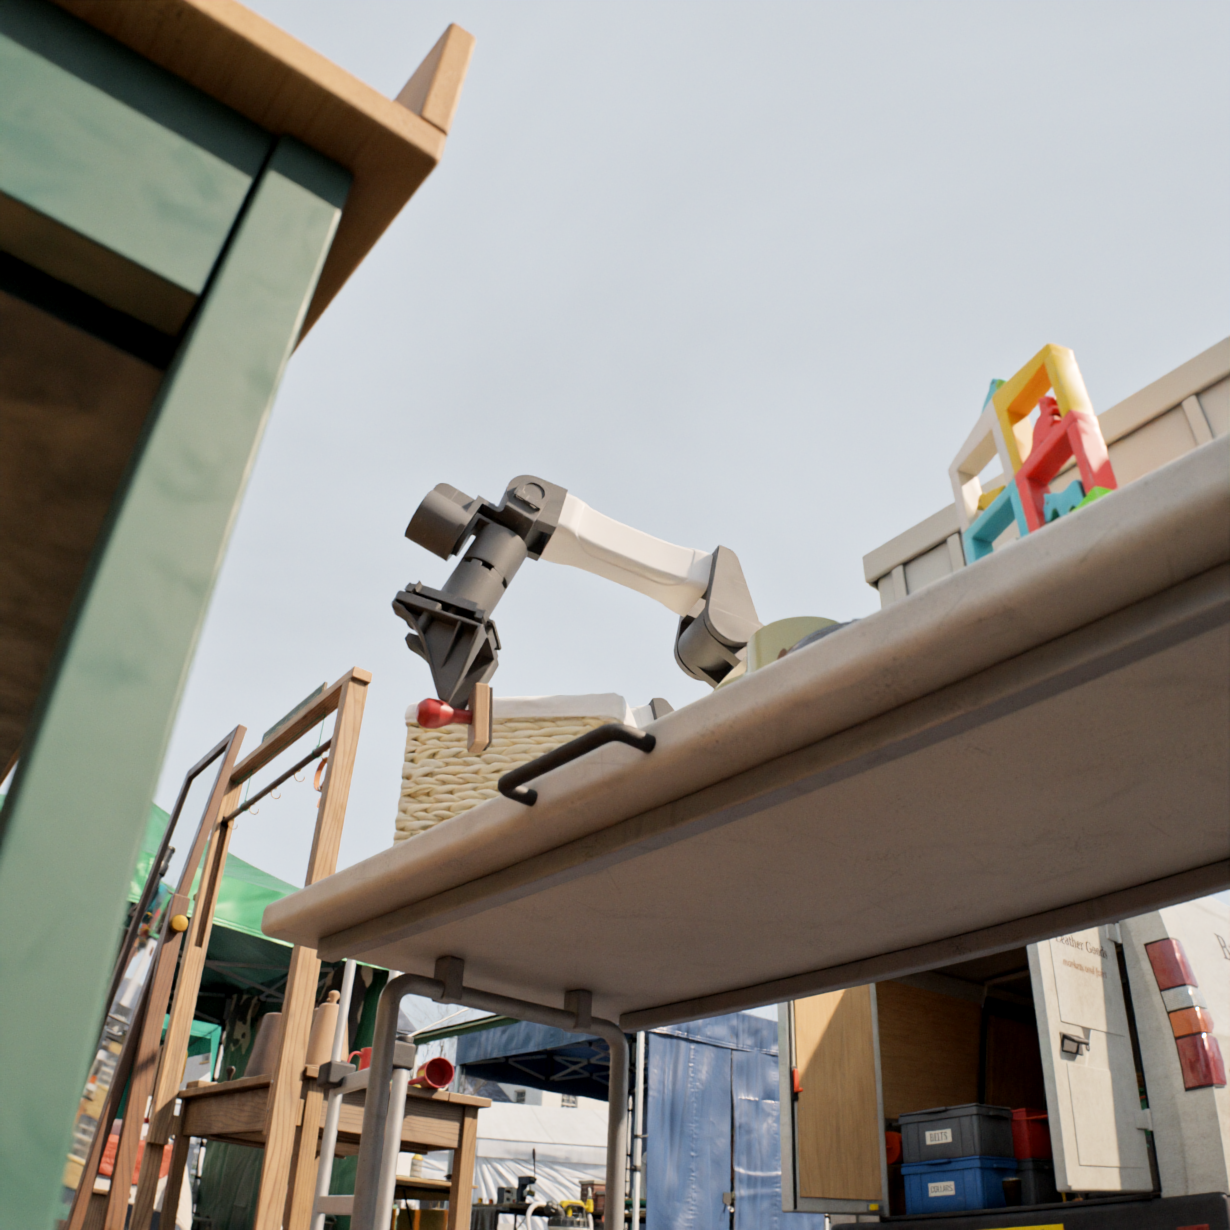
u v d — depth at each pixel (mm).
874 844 856
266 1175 2275
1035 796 770
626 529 1143
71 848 273
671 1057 7350
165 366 409
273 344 399
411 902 1028
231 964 6909
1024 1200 4121
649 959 1168
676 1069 7331
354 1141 2693
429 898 1007
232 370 380
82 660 297
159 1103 3065
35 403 422
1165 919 3706
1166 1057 3476
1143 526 509
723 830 838
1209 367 697
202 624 330
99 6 403
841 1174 3973
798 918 1027
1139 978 3686
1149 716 662
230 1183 6923
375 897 1021
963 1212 3796
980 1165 3980
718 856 887
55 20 396
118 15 407
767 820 818
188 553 337
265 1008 7502
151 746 301
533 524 1098
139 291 388
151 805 294
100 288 386
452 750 1150
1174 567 526
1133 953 3747
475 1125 2701
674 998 1325
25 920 256
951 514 858
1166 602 537
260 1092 2702
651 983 1262
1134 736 686
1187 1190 3211
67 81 387
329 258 521
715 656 1117
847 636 643
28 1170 230
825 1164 3941
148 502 334
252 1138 2928
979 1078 5332
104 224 372
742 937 1086
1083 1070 3267
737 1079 7672
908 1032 5004
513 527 1094
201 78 435
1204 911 4097
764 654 865
